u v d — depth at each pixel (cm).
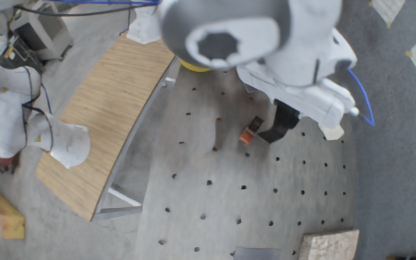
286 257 38.7
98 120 62.4
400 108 36.6
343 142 52.9
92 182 53.1
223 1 9.1
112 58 75.4
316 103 21.8
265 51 12.4
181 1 9.8
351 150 51.4
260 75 24.6
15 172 128.9
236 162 50.8
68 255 101.8
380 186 43.2
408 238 16.2
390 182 37.7
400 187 31.0
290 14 9.7
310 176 48.5
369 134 57.1
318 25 10.2
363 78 62.3
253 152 52.0
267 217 44.3
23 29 118.4
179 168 50.2
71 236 110.5
